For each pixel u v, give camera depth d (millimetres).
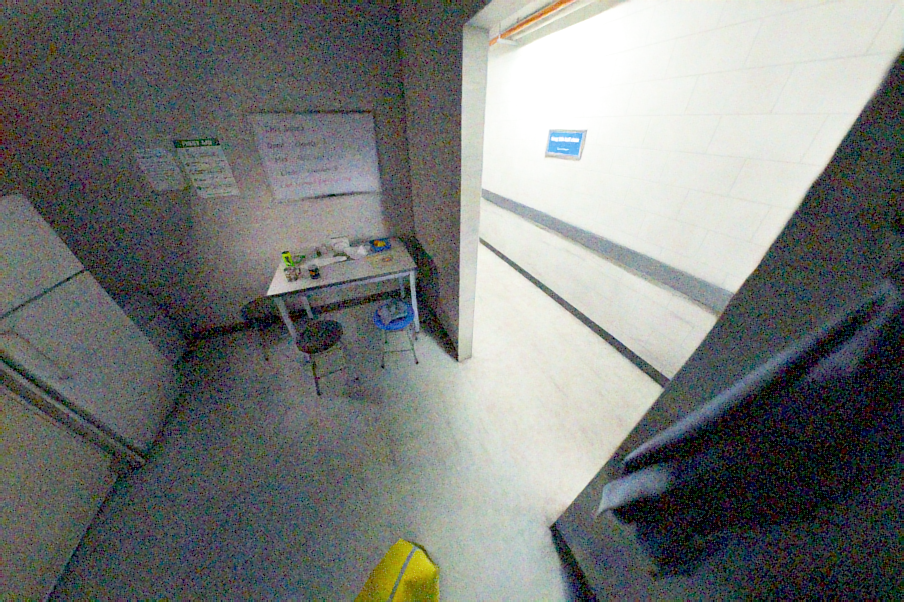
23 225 1038
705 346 461
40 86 1240
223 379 1931
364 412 1731
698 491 390
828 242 301
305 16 1540
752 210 1243
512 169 3107
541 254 2949
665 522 429
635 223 1851
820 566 351
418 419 1694
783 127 1078
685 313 1651
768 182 1166
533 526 1203
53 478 1011
